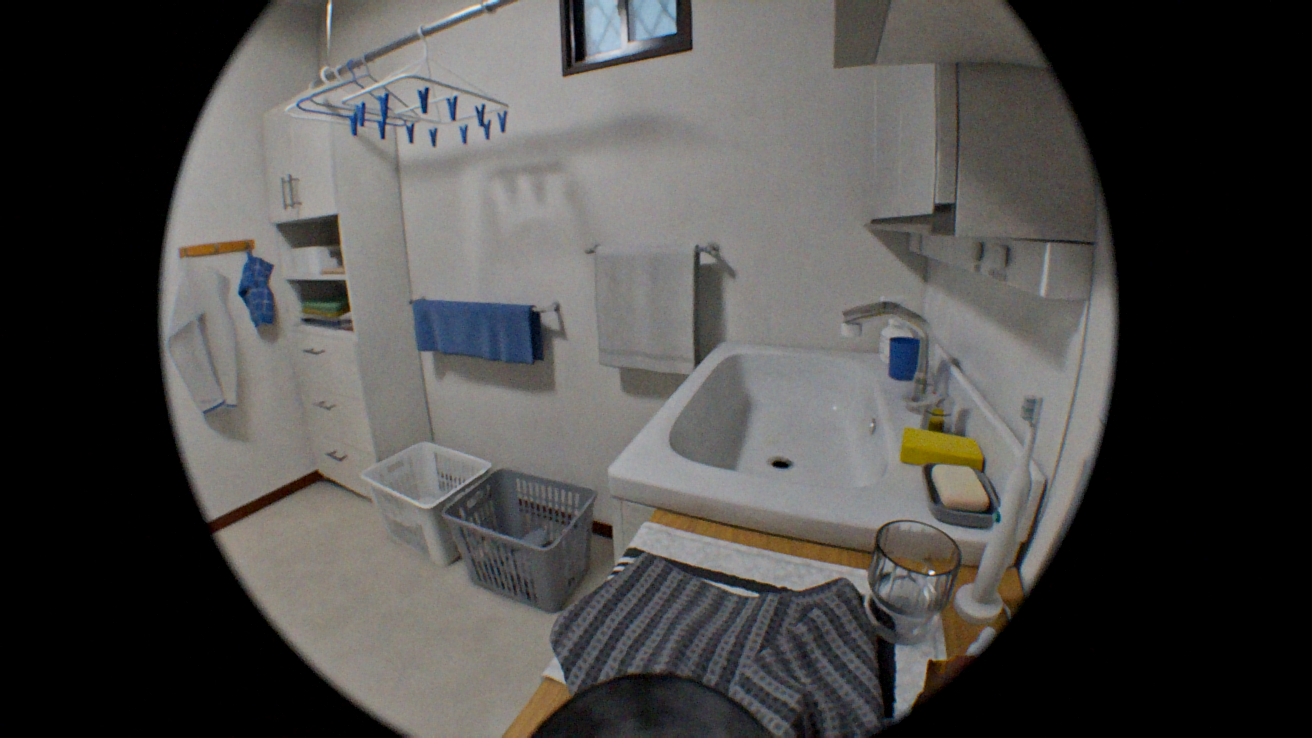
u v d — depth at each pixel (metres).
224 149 1.504
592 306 1.447
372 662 1.036
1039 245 0.358
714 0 1.094
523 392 1.656
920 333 0.715
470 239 1.618
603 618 0.382
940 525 0.444
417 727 0.850
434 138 1.301
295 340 1.794
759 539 0.508
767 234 1.165
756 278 1.200
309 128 1.469
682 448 0.795
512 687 1.010
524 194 1.474
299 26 1.714
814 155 1.076
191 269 1.428
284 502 1.773
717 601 0.411
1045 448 0.392
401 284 1.768
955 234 0.374
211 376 1.513
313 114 1.444
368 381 1.640
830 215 1.089
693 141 1.199
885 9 0.258
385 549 1.528
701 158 1.199
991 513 0.437
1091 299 0.327
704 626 0.370
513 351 1.502
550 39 1.318
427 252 1.733
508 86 1.417
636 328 1.305
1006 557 0.332
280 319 1.810
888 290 1.064
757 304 1.213
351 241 1.546
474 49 1.447
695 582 0.439
